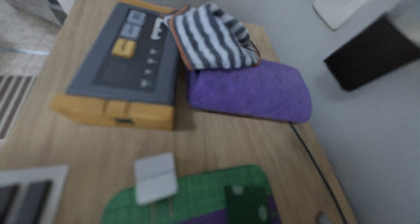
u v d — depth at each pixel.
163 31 0.149
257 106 0.151
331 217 0.142
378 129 0.144
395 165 0.134
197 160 0.133
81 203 0.098
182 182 0.120
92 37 0.164
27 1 0.968
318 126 0.204
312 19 0.208
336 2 0.173
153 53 0.132
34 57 1.015
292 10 0.241
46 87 0.127
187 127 0.145
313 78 0.209
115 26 0.135
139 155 0.122
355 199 0.164
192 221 0.109
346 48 0.143
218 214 0.116
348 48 0.140
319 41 0.199
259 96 0.149
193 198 0.116
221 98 0.141
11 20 1.098
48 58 0.139
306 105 0.164
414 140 0.123
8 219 0.086
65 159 0.107
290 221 0.130
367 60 0.128
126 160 0.117
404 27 0.105
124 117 0.102
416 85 0.121
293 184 0.147
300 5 0.226
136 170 0.091
